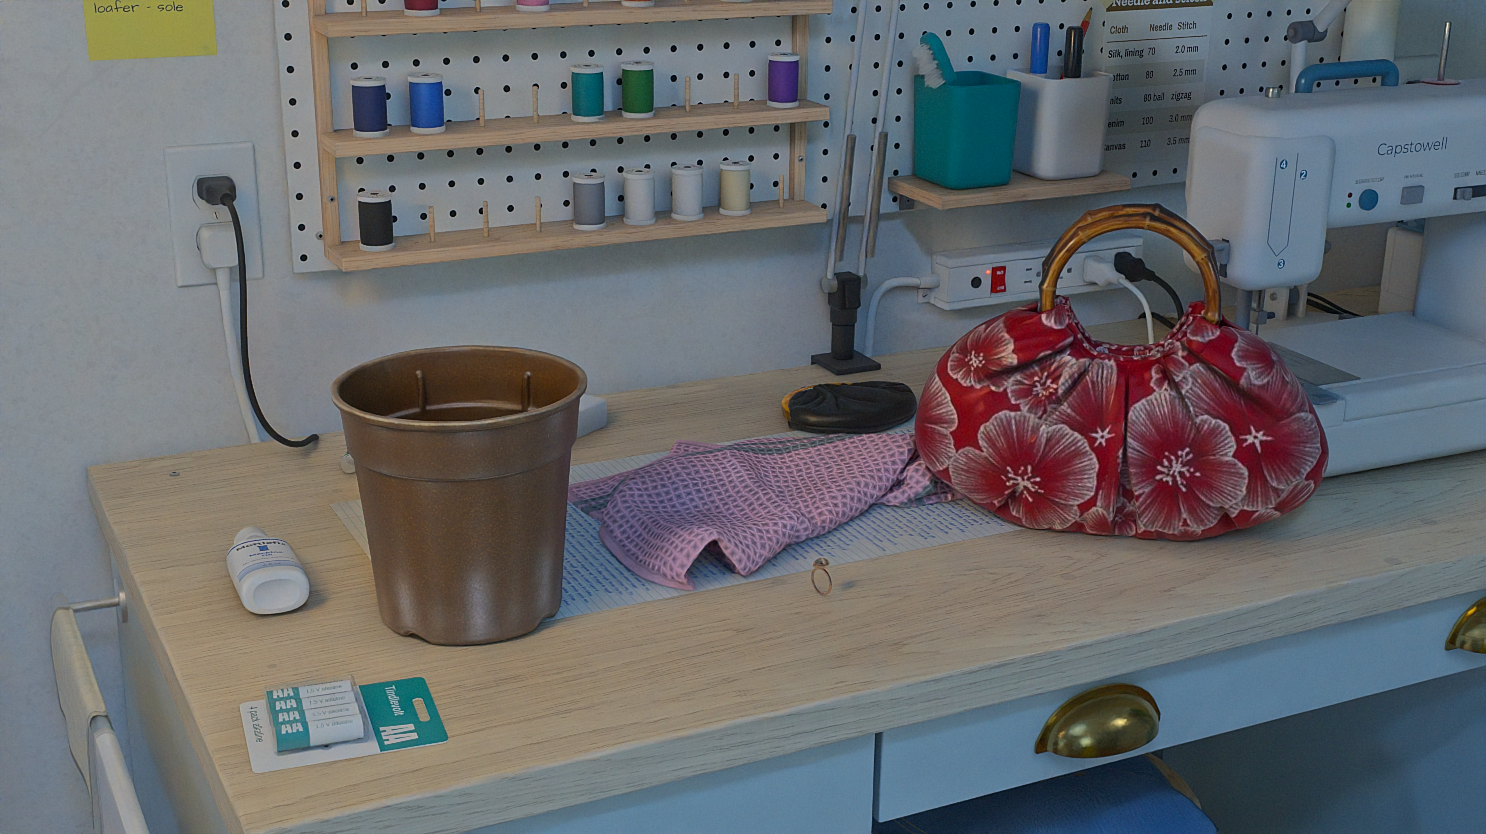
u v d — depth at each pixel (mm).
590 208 1556
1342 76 1512
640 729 1083
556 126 1511
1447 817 1732
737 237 1705
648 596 1257
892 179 1724
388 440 1126
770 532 1302
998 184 1692
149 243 1471
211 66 1452
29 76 1396
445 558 1154
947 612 1239
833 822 1184
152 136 1448
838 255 1698
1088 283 1861
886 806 1200
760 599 1255
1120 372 1328
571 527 1370
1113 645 1213
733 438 1558
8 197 1414
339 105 1483
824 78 1671
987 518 1396
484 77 1529
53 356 1464
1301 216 1434
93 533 1520
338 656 1168
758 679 1144
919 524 1384
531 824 1081
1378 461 1487
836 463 1425
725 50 1619
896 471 1412
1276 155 1406
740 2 1559
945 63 1642
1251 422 1310
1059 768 1259
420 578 1164
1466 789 1706
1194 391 1314
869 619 1228
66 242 1443
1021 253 1813
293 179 1484
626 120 1541
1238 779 1998
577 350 1666
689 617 1227
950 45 1720
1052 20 1762
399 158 1518
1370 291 2031
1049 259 1339
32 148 1412
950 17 1711
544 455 1153
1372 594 1310
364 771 1035
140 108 1437
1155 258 1934
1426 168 1480
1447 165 1489
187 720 1124
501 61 1532
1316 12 1903
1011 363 1324
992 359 1330
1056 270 1321
